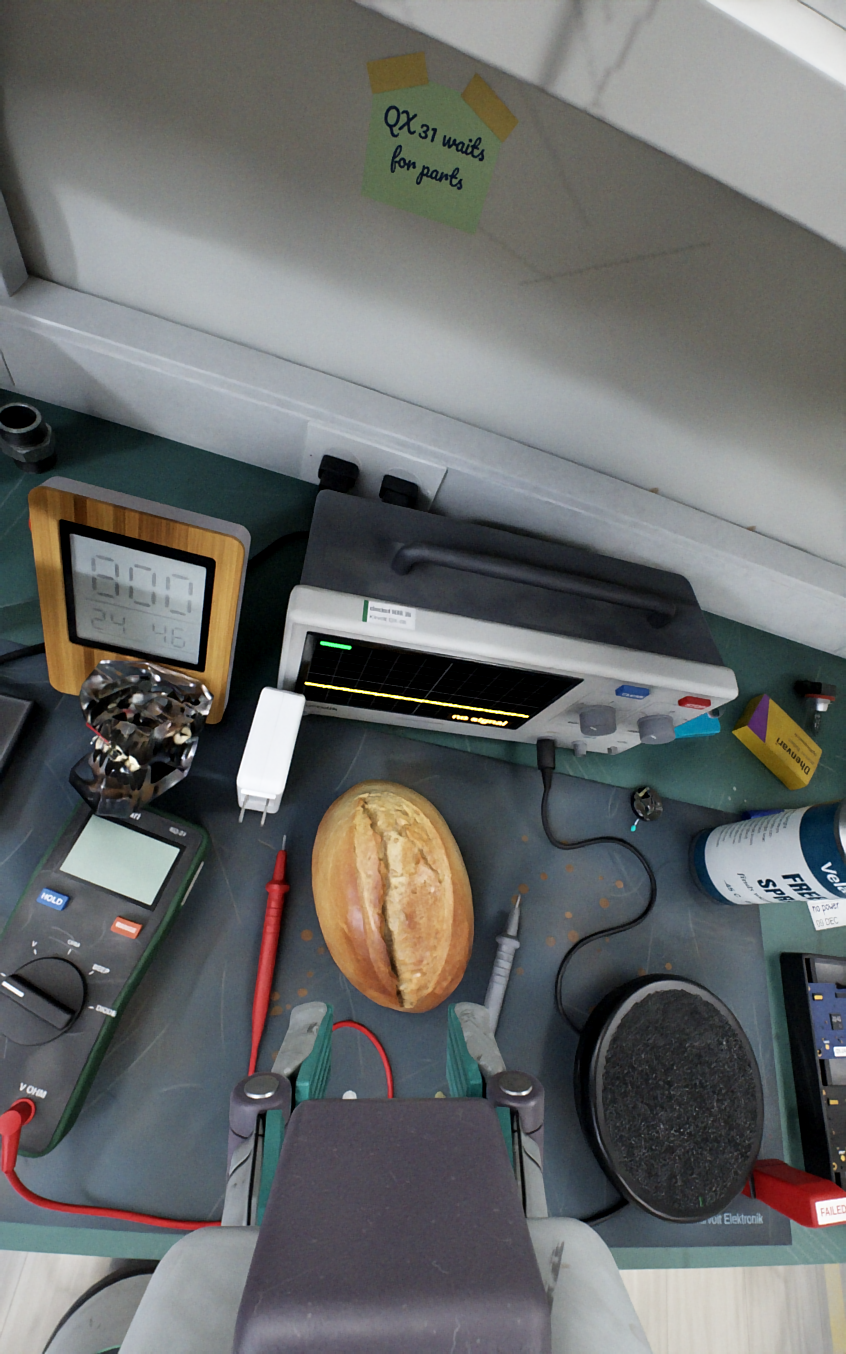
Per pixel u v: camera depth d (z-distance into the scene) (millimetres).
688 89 97
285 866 371
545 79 99
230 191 361
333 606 302
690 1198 333
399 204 357
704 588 583
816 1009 442
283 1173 67
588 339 422
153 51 300
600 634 358
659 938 439
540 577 332
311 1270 54
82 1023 284
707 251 356
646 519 520
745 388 437
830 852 354
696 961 440
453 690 368
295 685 374
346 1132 75
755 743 545
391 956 319
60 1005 276
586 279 383
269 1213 62
